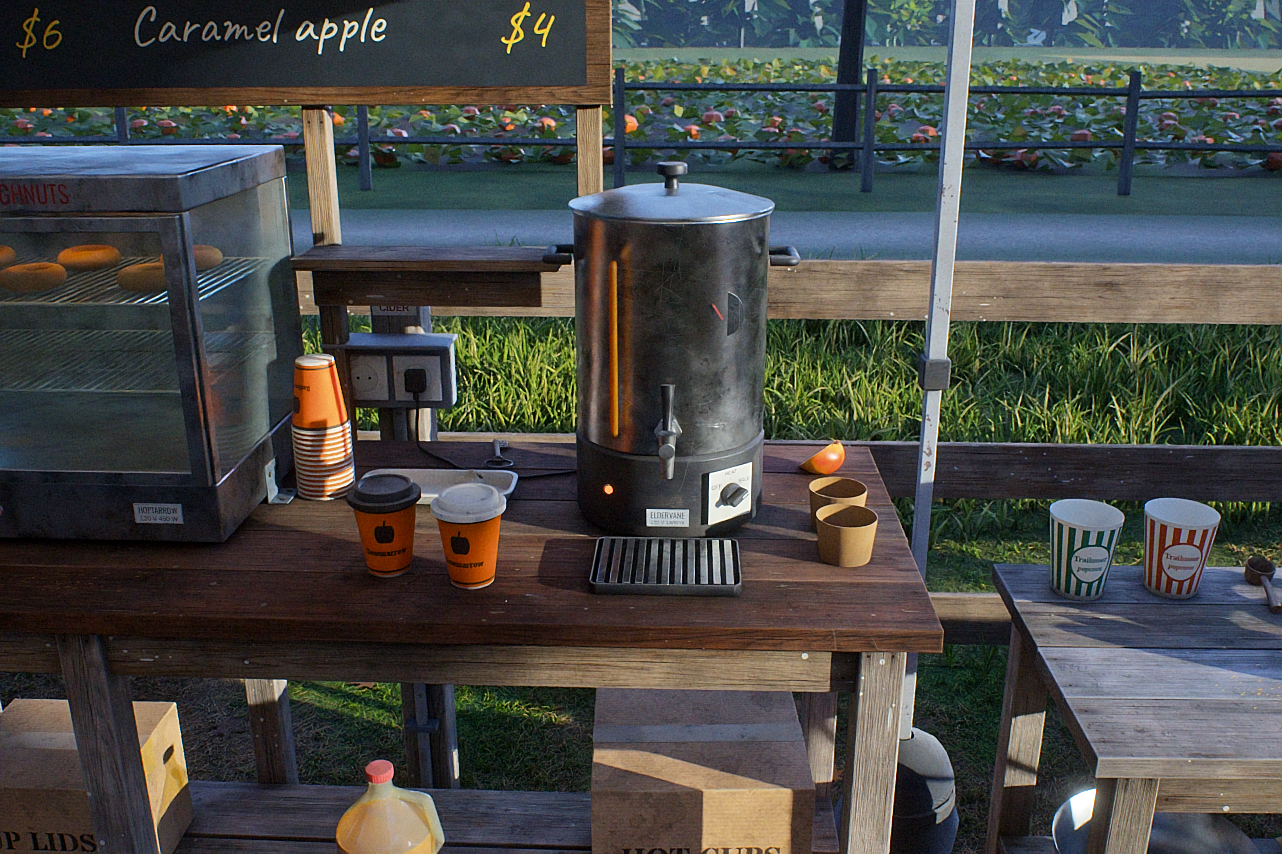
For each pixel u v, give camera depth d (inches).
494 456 79.29
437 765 93.39
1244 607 73.19
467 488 60.68
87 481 63.00
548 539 66.29
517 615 57.59
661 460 60.35
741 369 63.69
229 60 72.39
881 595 59.62
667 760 71.13
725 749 72.23
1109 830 60.71
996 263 104.91
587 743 106.23
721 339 62.24
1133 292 105.24
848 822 61.19
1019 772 80.76
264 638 57.66
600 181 74.59
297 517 69.30
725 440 64.32
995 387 205.03
